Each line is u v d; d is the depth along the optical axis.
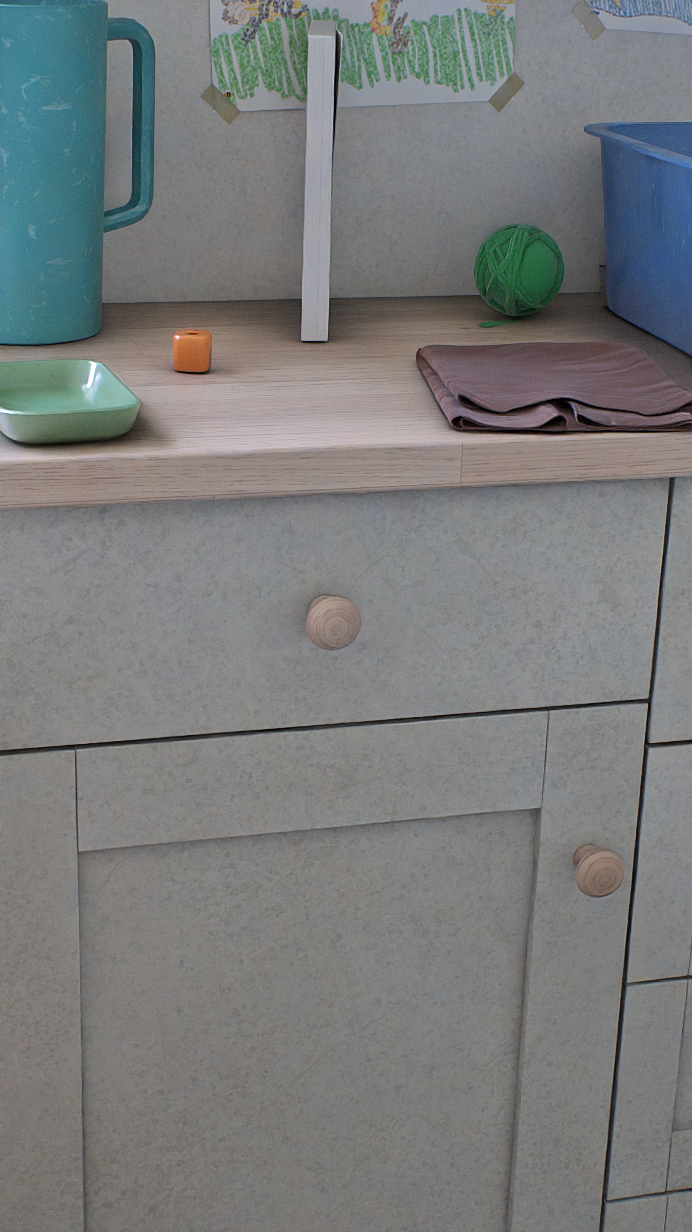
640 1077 1.368
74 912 1.203
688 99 1.544
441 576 1.187
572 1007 1.331
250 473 1.109
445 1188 1.368
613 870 1.260
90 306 1.351
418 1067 1.324
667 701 1.262
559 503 1.191
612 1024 1.345
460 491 1.170
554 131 1.524
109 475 1.088
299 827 1.224
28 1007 1.218
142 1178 1.297
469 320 1.457
